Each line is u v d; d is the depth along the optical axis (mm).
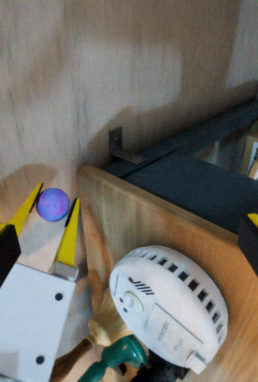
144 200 274
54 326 199
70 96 309
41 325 195
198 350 234
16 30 235
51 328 197
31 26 244
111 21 310
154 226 271
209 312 223
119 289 290
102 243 358
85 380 380
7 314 187
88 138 354
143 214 276
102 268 387
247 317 232
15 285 199
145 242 292
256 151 666
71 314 474
